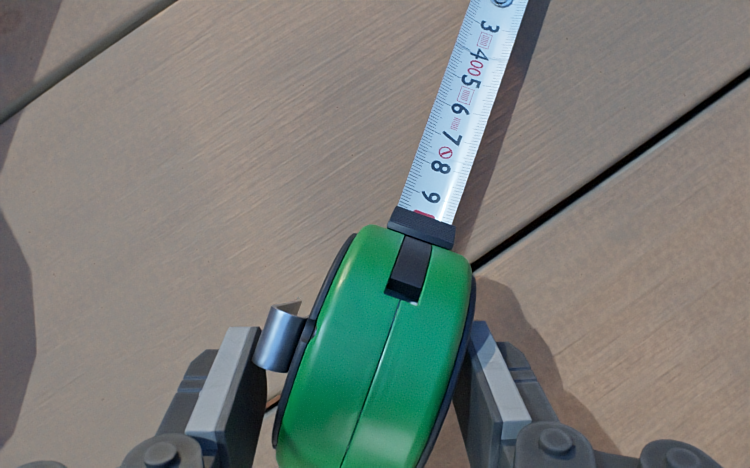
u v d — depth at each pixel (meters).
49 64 0.176
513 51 0.173
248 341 0.109
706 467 0.073
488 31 0.165
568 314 0.166
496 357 0.103
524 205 0.169
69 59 0.176
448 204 0.160
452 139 0.163
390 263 0.105
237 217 0.170
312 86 0.173
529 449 0.078
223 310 0.168
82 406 0.166
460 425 0.115
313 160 0.171
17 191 0.172
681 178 0.169
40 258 0.170
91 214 0.171
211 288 0.169
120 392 0.166
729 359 0.164
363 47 0.174
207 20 0.176
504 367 0.100
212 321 0.168
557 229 0.168
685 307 0.165
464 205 0.169
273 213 0.170
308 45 0.175
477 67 0.165
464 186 0.159
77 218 0.171
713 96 0.486
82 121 0.174
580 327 0.165
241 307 0.168
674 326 0.165
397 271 0.104
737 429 0.162
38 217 0.171
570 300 0.166
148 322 0.168
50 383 0.167
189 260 0.169
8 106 0.176
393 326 0.097
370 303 0.098
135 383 0.166
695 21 0.173
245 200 0.171
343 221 0.170
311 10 0.176
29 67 0.176
